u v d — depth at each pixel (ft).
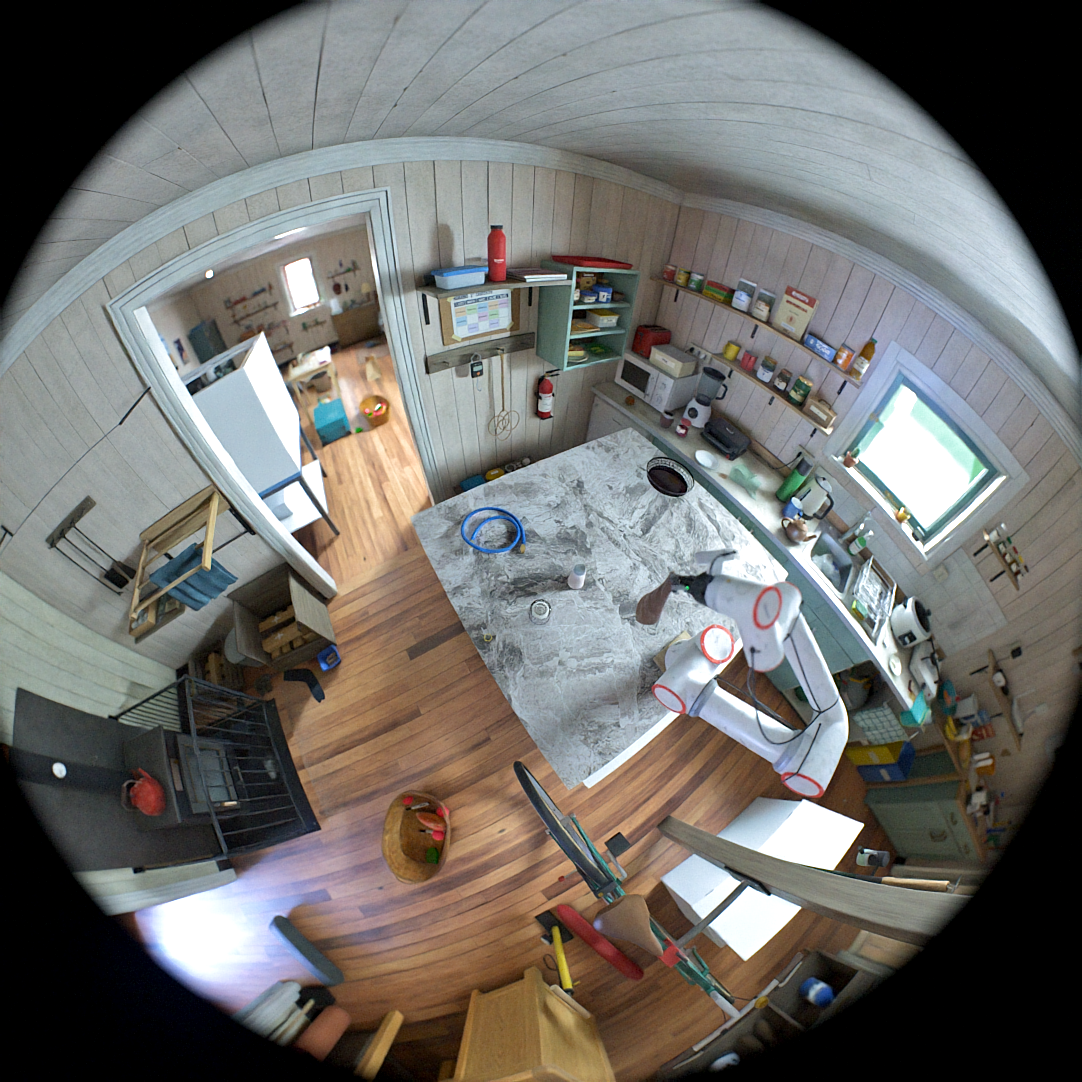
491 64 0.505
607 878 1.895
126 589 2.497
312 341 14.592
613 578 3.623
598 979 1.682
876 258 1.592
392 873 3.008
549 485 4.483
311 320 13.606
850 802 3.099
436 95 0.794
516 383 5.313
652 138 1.419
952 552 2.128
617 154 2.116
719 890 2.061
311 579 5.499
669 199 3.438
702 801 3.945
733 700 1.966
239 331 10.998
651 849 3.466
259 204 1.302
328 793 3.755
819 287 2.691
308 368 8.857
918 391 2.157
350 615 6.024
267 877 2.230
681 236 4.090
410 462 8.923
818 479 3.918
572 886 3.097
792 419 4.340
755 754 4.375
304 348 14.560
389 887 2.809
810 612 3.861
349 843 3.224
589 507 4.265
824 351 2.976
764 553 3.899
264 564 4.542
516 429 6.175
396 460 8.974
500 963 1.980
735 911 1.590
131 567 2.465
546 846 3.605
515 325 4.368
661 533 4.047
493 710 5.126
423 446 5.108
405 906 2.609
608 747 2.496
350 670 5.314
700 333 5.125
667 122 1.025
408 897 2.740
